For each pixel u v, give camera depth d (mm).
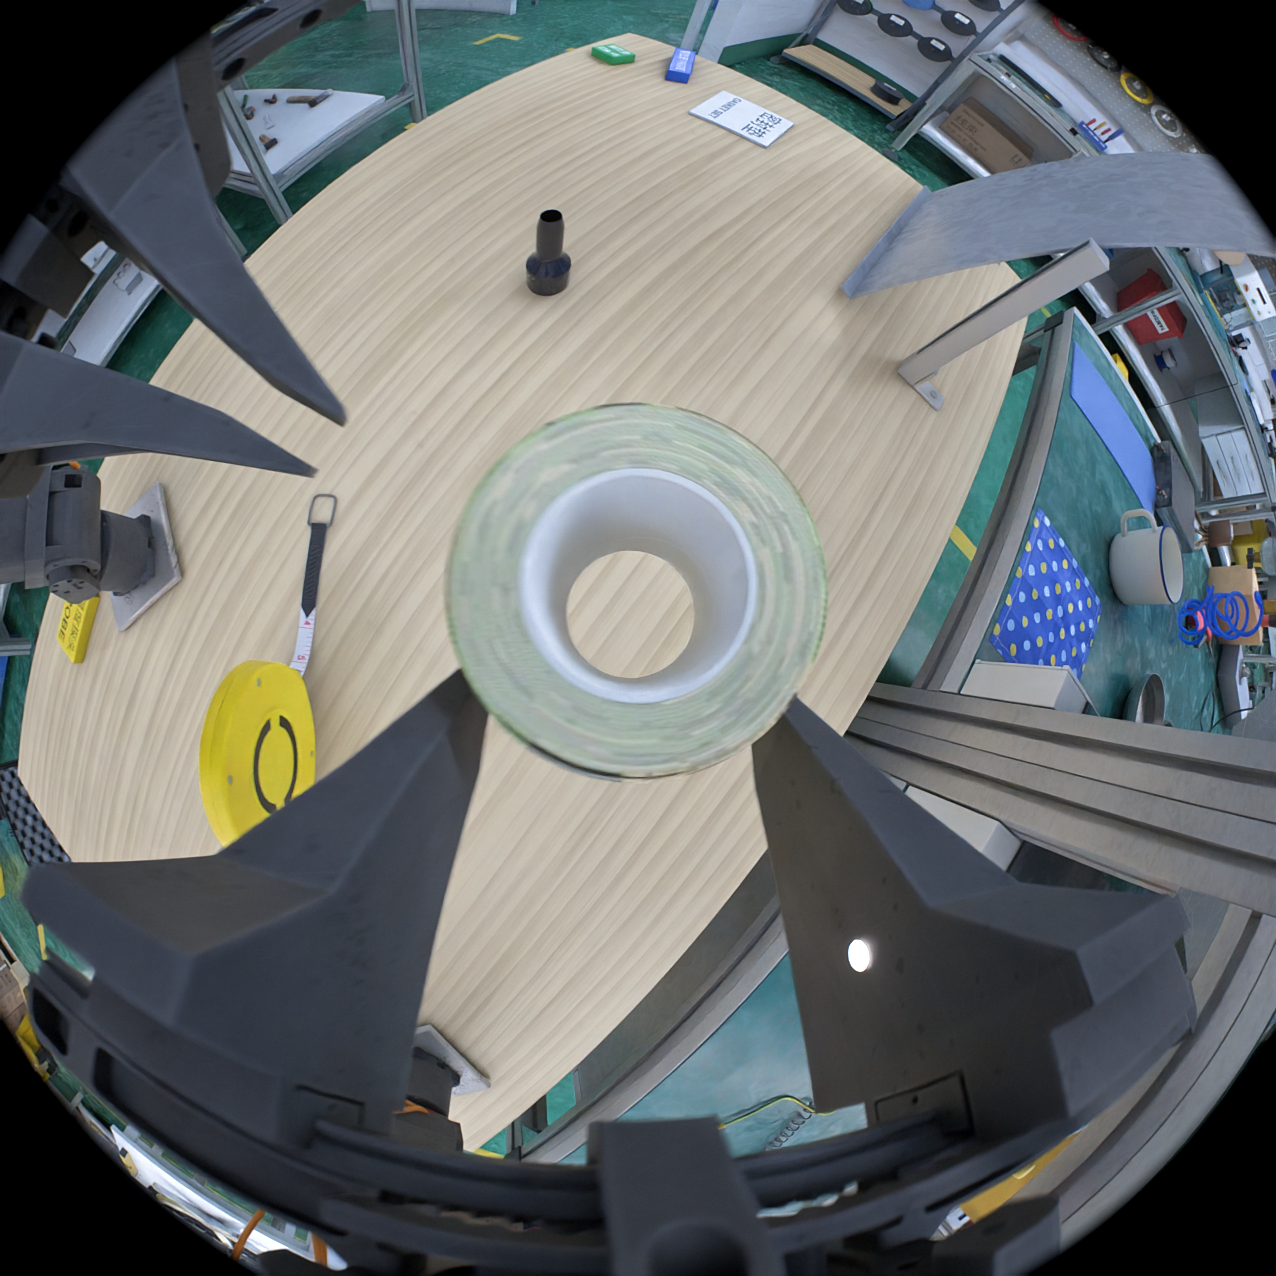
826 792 69
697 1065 329
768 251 374
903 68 1051
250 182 694
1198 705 486
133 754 280
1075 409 402
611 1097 349
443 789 70
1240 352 833
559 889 349
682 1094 328
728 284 367
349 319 314
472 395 335
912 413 398
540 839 347
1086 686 399
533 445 66
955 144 1120
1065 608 389
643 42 349
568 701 65
